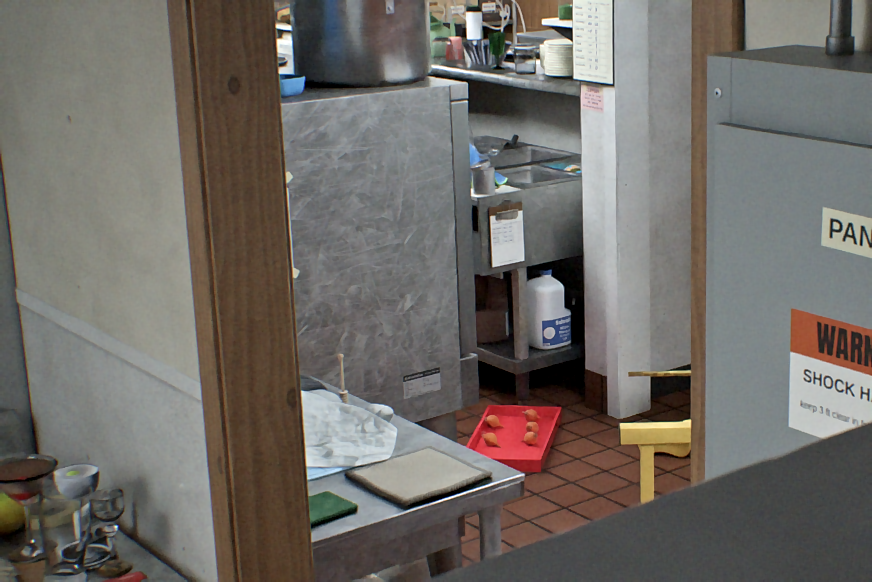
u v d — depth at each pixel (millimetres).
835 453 446
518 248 5663
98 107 2494
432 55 6799
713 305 1299
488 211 5553
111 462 2744
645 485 4727
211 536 2466
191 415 2438
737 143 1224
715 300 1277
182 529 2552
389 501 2769
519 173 6036
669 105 5749
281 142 2309
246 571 2411
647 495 4736
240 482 2372
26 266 2895
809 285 1192
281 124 2303
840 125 1155
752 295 1243
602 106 5529
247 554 2406
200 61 2193
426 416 3880
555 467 5319
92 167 2560
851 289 1160
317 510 2713
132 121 2402
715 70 1245
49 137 2683
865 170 1128
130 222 2481
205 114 2214
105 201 2544
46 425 2974
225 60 2218
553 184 5728
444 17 10482
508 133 6734
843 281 1164
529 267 6680
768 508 408
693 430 1496
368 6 3625
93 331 2683
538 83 6069
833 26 1231
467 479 2835
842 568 373
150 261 2449
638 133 5553
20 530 2665
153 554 2672
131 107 2395
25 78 2719
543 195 5707
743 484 425
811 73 1167
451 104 3746
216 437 2351
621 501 5024
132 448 2655
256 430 2373
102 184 2541
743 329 1258
